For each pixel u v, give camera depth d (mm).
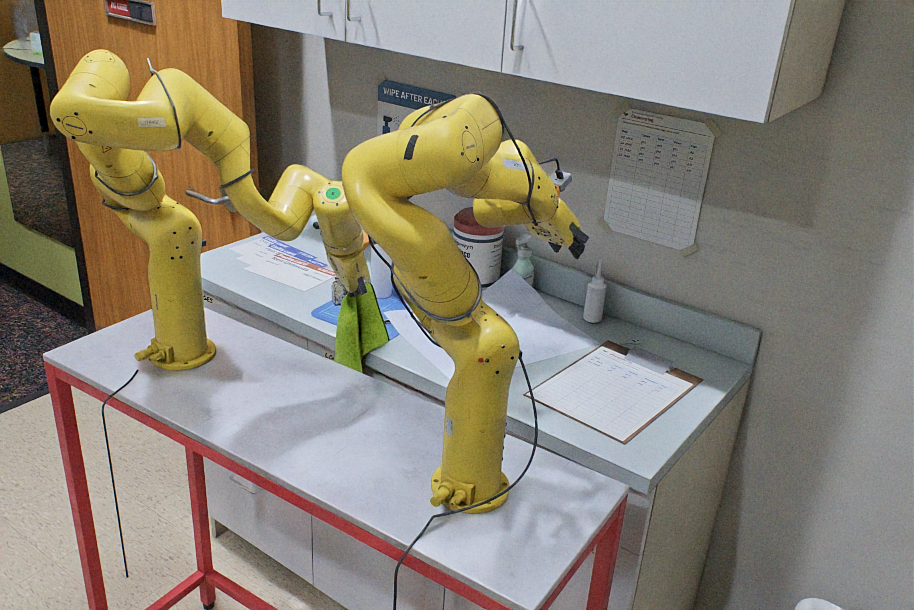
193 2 2211
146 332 1725
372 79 2187
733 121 1660
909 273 1558
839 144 1557
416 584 1942
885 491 1721
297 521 2162
